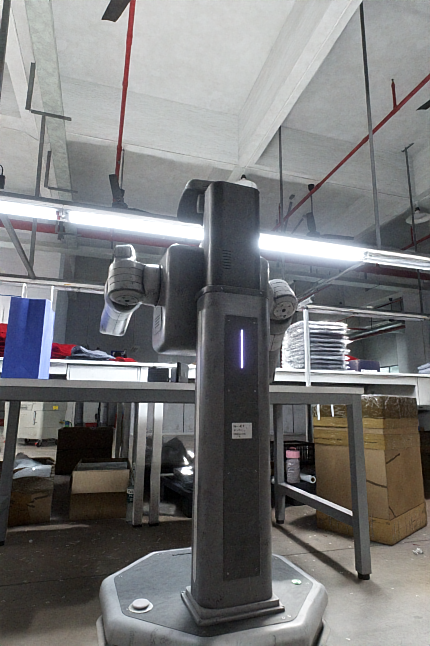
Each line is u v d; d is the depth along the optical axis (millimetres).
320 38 3774
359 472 1615
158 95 5466
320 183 5932
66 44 4707
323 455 2238
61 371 2205
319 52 3900
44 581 1493
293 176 6002
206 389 839
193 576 803
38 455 5174
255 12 4301
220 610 747
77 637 1136
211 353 850
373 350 20684
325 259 9410
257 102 5081
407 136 6237
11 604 1319
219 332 858
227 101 5560
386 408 2081
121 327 1267
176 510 2526
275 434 2367
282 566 1001
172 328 950
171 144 5416
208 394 834
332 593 1421
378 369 4016
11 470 1932
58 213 2706
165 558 1045
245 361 863
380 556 1780
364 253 3413
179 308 963
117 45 4713
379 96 5442
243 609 762
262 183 7592
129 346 13368
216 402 827
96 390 1389
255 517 805
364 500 1597
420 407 9508
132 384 1418
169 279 979
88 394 1379
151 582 902
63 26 4483
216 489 792
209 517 783
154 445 2274
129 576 933
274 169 5868
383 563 1701
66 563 1665
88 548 1841
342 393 1664
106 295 1064
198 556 786
